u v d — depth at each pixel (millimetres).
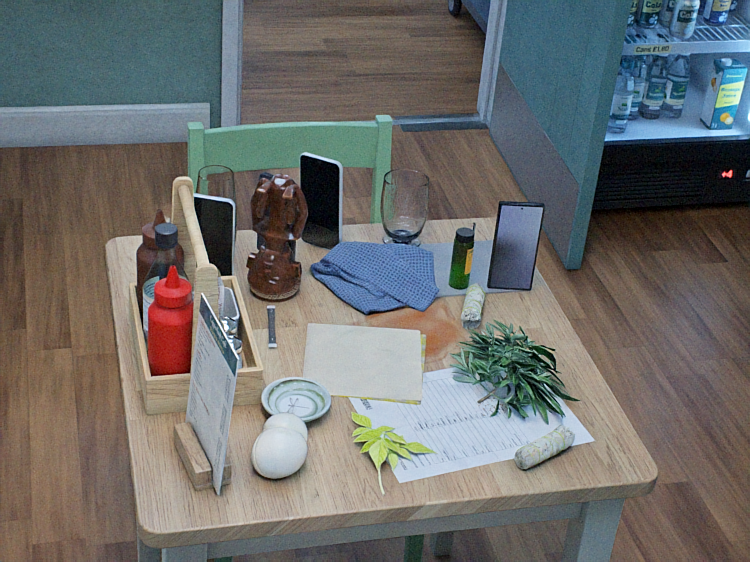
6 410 2981
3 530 2677
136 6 3852
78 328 3256
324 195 2185
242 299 1990
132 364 1935
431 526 1835
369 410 1891
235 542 1764
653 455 3037
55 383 3073
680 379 3289
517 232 2120
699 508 2902
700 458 3043
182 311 1792
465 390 1948
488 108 4349
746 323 3522
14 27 3804
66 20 3827
